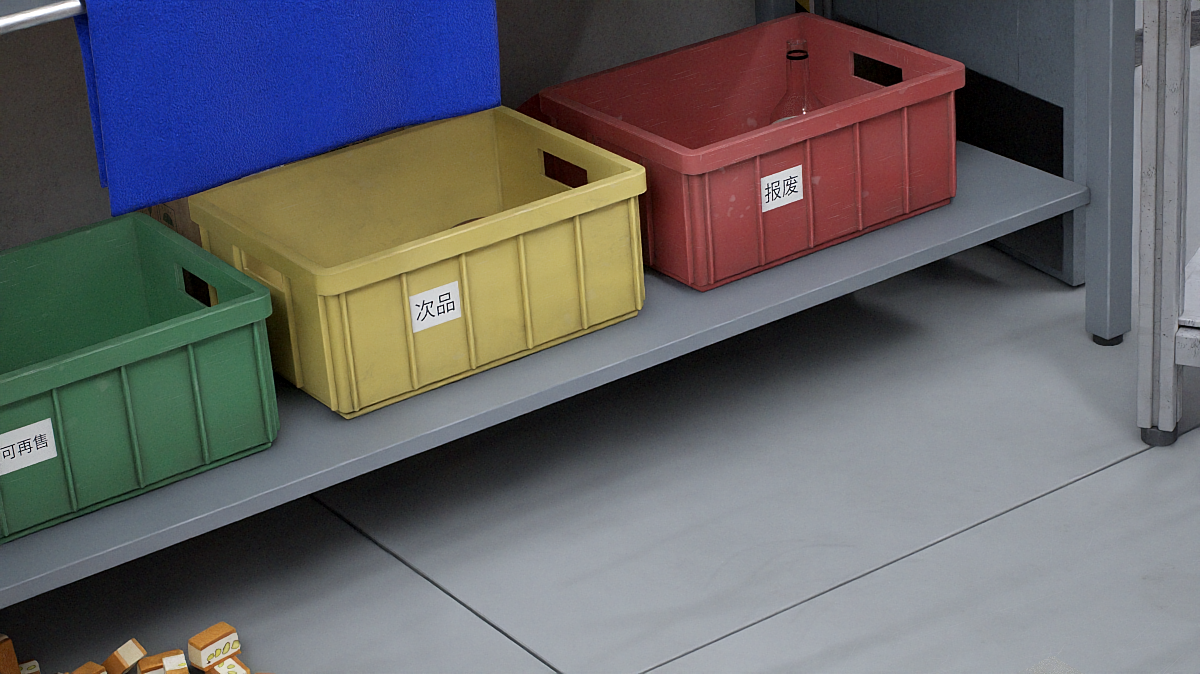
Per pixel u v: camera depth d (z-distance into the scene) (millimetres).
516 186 2967
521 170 2947
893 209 2990
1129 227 3079
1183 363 2838
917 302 3289
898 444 2944
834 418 3014
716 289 2876
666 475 2917
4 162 2981
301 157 2300
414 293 2637
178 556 2829
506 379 2706
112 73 2162
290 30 2246
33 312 2703
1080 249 3263
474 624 2654
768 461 2929
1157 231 2794
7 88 2955
